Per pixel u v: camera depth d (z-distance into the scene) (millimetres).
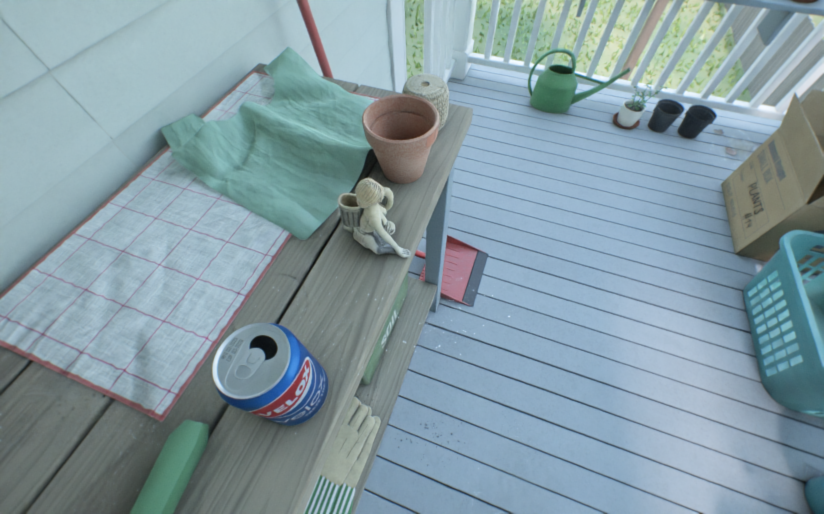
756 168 1400
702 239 1429
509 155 1708
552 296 1288
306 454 325
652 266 1366
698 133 1742
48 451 327
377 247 426
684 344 1188
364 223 403
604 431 1043
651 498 953
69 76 448
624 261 1371
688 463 997
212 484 312
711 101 1765
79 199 496
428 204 493
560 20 1716
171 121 592
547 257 1382
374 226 392
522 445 1023
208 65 631
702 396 1096
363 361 377
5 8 378
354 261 441
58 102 444
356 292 417
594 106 1925
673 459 1003
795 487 966
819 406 971
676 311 1261
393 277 428
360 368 374
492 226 1468
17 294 415
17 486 312
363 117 454
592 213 1505
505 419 1061
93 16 450
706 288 1305
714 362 1154
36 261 442
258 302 410
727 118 1864
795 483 971
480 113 1892
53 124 444
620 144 1751
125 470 318
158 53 541
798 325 1011
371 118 478
